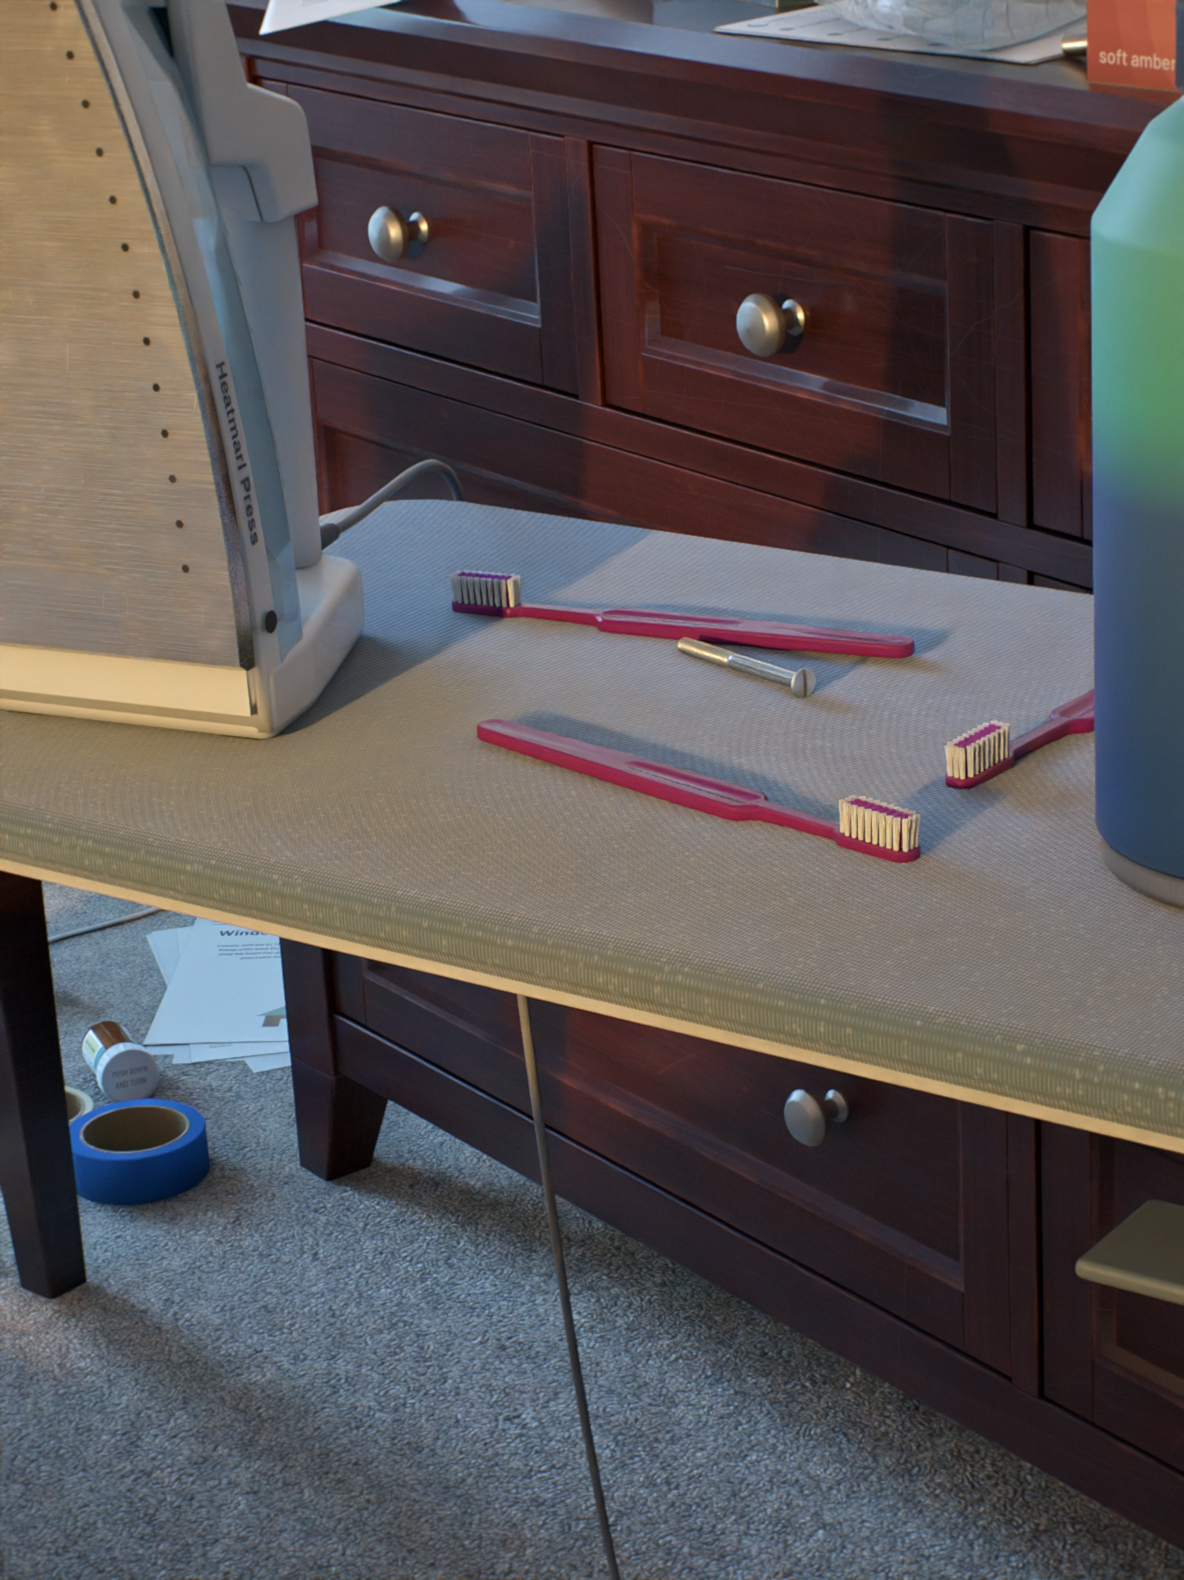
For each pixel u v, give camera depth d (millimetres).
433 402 2323
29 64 1194
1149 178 1028
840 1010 1040
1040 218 1826
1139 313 1028
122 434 1228
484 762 1236
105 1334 2492
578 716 1275
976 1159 2063
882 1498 2244
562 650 1344
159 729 1286
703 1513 2239
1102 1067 994
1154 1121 988
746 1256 2273
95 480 1239
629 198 2102
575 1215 2619
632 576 1425
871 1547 2194
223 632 1237
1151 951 1057
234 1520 2260
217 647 1240
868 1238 2168
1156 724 1064
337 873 1149
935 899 1102
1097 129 1723
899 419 1958
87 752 1267
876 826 1135
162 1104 2747
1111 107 1716
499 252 2236
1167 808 1070
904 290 1939
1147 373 1031
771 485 2058
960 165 1848
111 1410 2395
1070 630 1334
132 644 1255
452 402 2305
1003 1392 2094
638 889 1122
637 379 2139
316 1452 2331
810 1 2027
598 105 2084
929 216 1897
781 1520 2227
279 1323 2493
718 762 1224
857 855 1139
